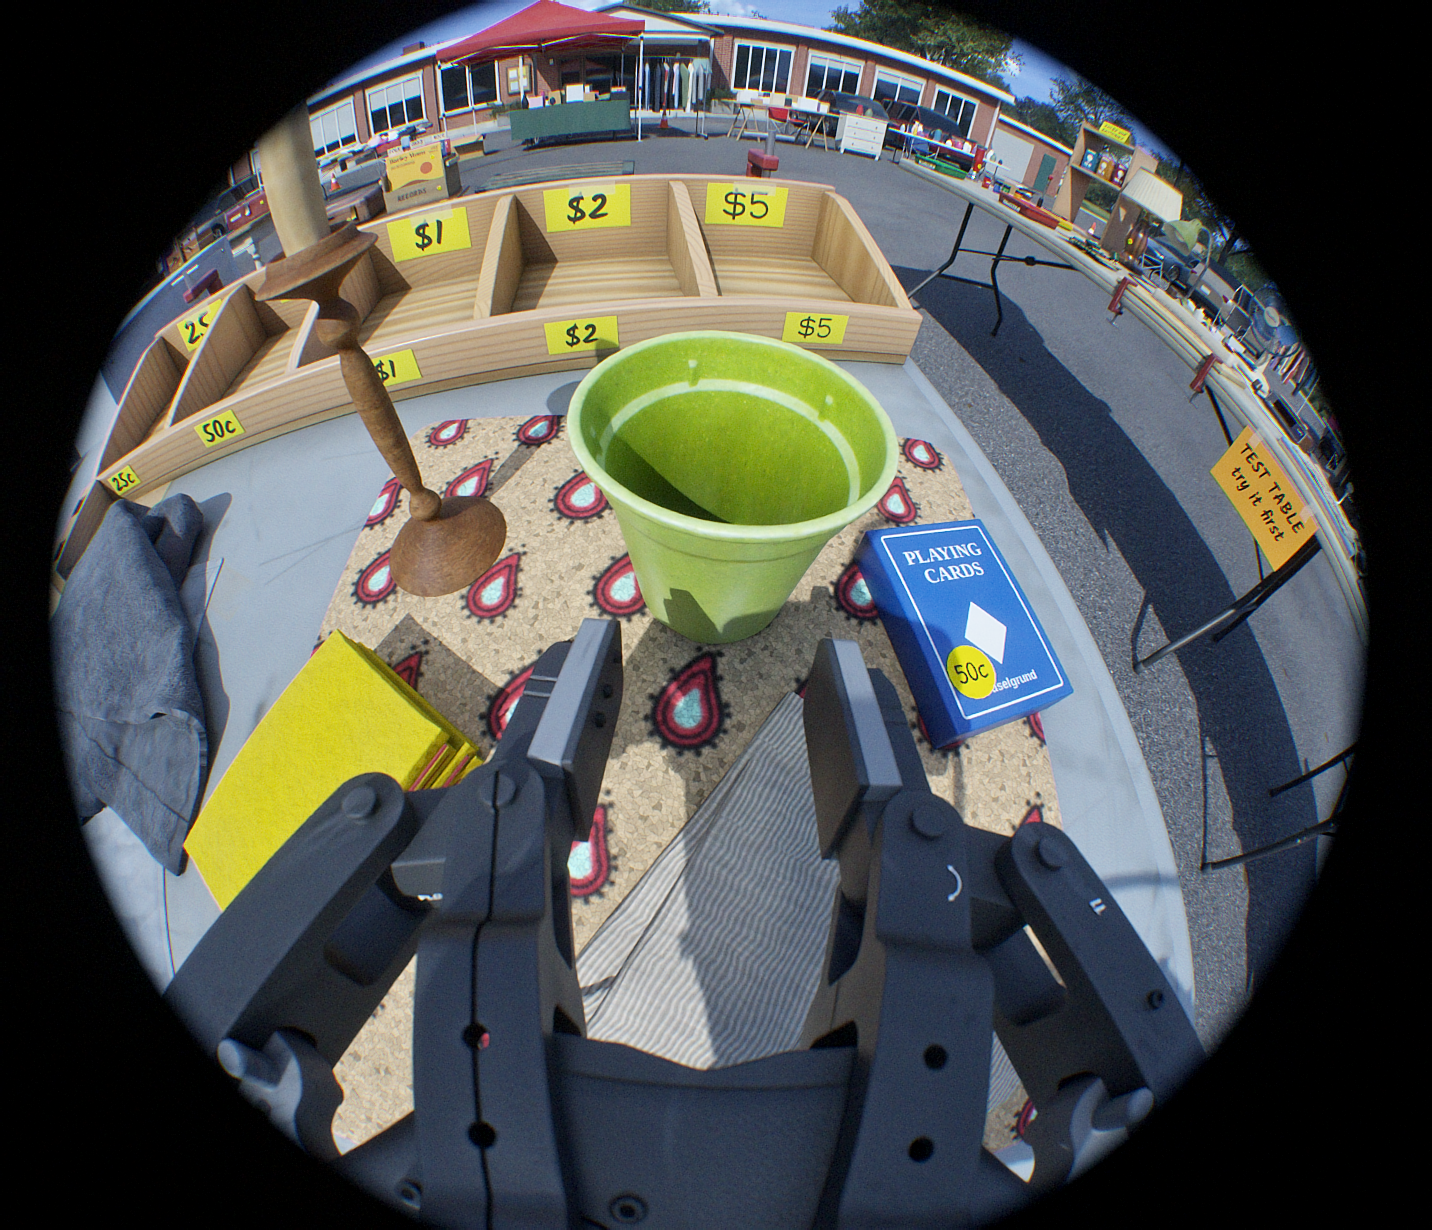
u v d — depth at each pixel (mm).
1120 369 2190
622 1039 108
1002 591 185
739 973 122
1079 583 1200
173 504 174
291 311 301
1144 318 751
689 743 166
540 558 201
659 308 252
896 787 63
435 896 55
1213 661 1106
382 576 192
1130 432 1750
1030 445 1522
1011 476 1407
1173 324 674
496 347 250
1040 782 164
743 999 117
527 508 215
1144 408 1953
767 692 178
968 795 161
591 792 76
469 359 252
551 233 332
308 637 177
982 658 168
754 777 155
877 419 132
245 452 239
